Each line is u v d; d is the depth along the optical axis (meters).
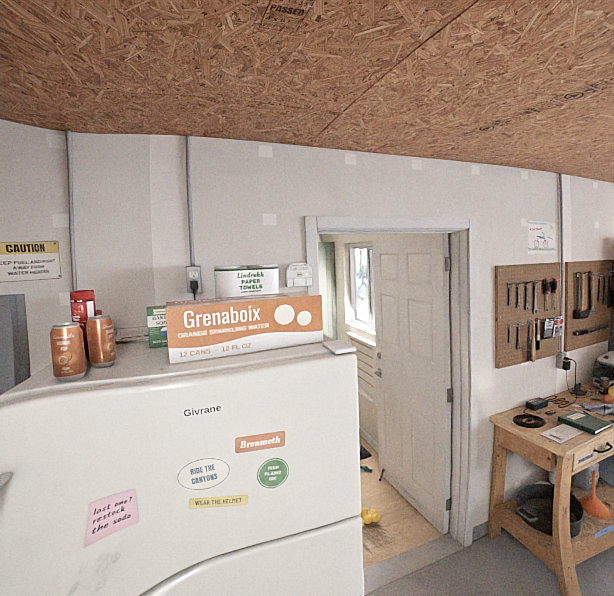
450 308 2.443
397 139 1.632
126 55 0.820
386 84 1.085
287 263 1.674
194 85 1.022
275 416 0.854
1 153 1.222
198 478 0.783
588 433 1.917
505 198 2.231
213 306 0.917
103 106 1.089
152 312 1.038
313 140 1.608
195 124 1.348
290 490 0.877
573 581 1.864
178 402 0.763
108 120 1.208
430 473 2.475
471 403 2.165
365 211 1.833
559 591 1.983
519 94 1.152
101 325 0.835
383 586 1.969
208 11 0.686
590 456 1.910
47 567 0.686
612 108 1.230
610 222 2.736
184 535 0.772
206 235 1.524
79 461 0.683
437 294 2.302
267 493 0.853
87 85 0.954
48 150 1.263
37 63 0.882
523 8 0.704
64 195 1.290
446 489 2.334
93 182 1.332
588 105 1.210
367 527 2.486
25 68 0.912
